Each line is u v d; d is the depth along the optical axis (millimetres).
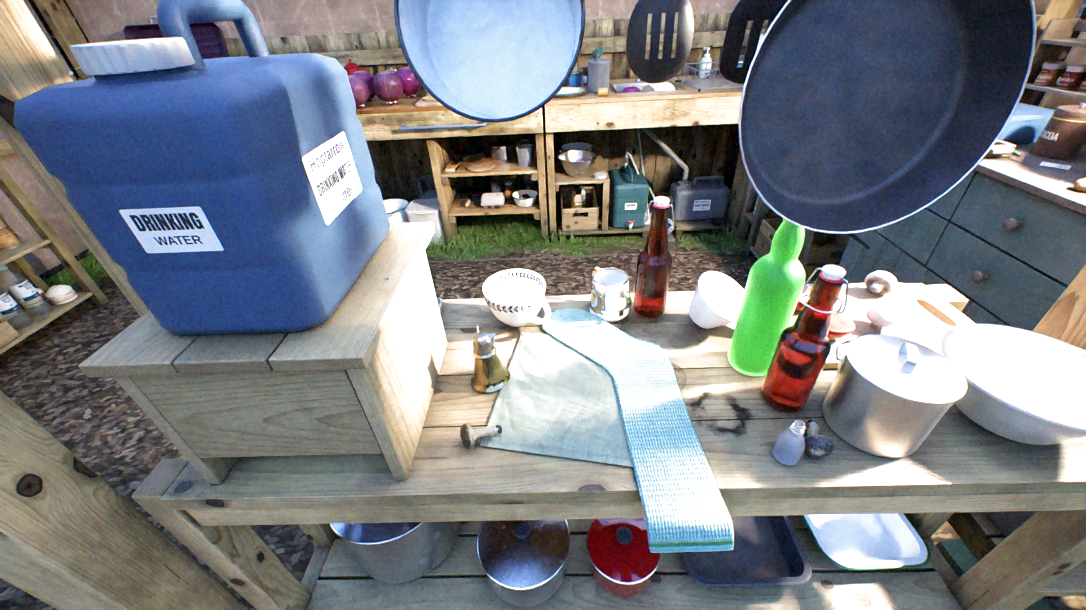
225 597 759
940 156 413
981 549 875
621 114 2391
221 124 343
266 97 382
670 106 2366
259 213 385
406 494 559
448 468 587
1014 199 1190
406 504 572
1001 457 562
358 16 2712
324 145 474
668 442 597
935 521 907
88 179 364
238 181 369
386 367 518
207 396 480
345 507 600
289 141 412
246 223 386
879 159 429
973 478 541
